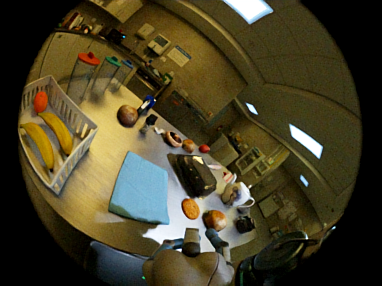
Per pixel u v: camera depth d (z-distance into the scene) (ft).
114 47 4.033
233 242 0.941
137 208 0.644
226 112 19.415
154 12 4.177
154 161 1.250
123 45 5.286
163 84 5.558
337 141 1.339
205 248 0.682
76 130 0.604
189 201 1.100
